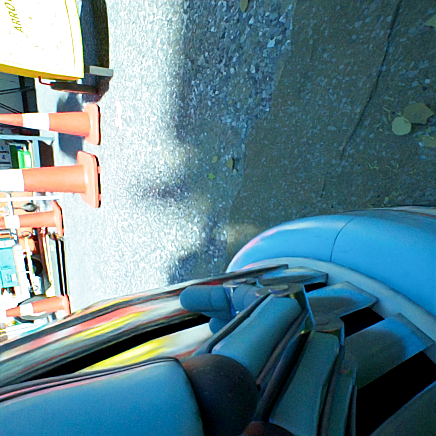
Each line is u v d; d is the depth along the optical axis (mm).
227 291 120
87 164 1922
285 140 666
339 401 99
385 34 479
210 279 295
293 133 647
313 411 70
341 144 563
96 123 1726
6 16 1219
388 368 195
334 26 542
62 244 3440
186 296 129
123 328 196
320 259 324
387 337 218
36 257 6394
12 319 5103
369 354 201
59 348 182
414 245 265
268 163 716
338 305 241
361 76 516
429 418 181
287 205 688
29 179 1804
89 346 184
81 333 196
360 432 174
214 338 67
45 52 1296
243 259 437
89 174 1916
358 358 196
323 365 88
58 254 3462
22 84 4552
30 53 1275
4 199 2967
